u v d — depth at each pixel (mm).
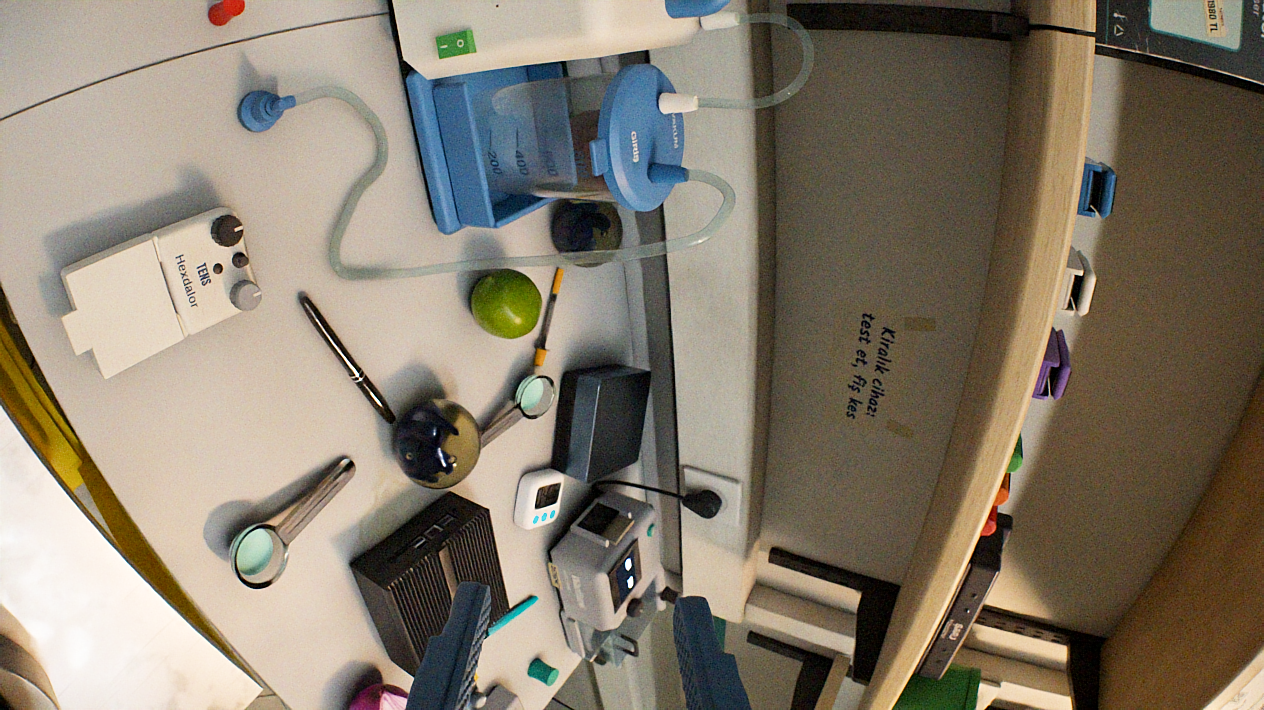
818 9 482
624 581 730
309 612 440
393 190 441
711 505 769
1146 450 474
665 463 903
